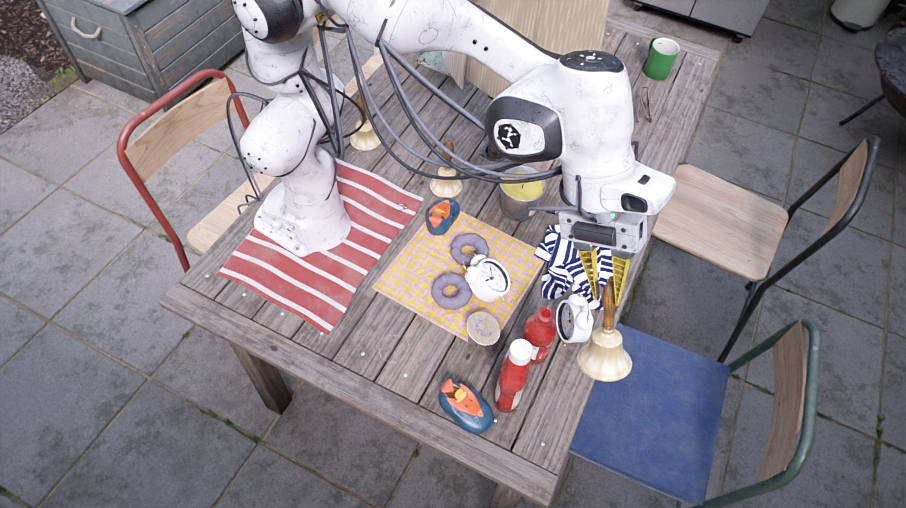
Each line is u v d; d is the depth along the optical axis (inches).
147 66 94.08
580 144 26.98
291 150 42.31
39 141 99.09
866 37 129.80
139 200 93.03
